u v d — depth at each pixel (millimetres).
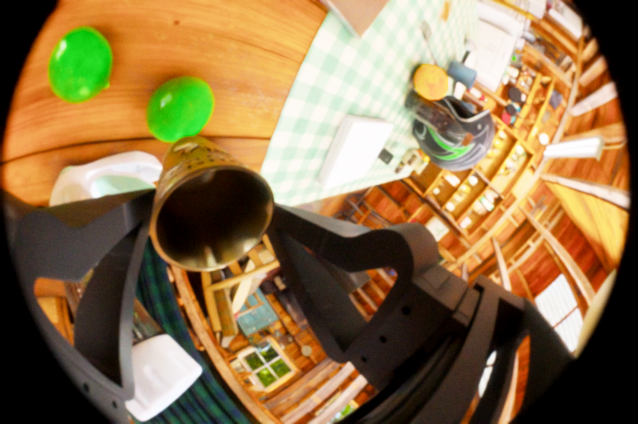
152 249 774
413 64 329
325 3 143
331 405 1033
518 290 1318
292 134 272
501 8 757
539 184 1358
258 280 1782
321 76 228
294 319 3275
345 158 368
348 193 2875
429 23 255
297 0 133
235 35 131
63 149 61
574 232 680
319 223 61
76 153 77
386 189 3232
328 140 338
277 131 250
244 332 2393
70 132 63
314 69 213
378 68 279
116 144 113
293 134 274
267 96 204
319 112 275
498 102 1662
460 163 460
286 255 71
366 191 3361
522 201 1590
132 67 86
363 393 2257
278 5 129
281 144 272
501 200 1625
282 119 241
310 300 58
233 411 326
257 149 251
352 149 361
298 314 3409
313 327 55
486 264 1673
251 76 173
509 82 1435
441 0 214
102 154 104
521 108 1431
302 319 3344
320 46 192
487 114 368
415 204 2875
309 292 60
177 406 219
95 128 86
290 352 2762
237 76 164
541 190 1333
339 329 51
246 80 173
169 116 104
